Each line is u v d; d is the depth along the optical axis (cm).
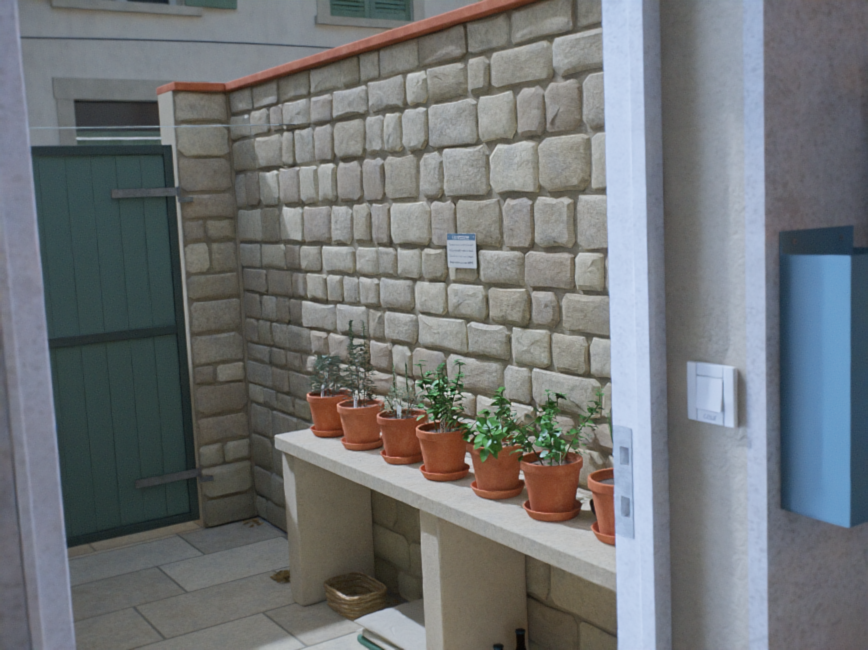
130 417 435.6
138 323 434.5
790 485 133.0
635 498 149.2
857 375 124.7
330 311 389.1
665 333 145.0
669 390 145.7
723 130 132.8
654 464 144.4
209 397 453.9
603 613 273.4
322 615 355.2
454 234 312.6
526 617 300.9
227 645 334.2
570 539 238.8
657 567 146.2
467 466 300.4
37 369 107.0
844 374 124.6
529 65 276.0
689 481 144.2
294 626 347.0
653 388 143.1
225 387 457.8
